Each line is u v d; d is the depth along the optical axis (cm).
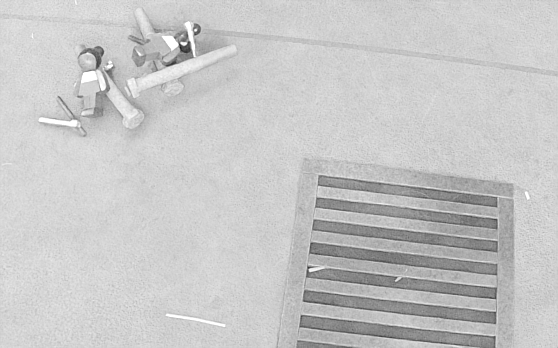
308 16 94.1
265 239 79.3
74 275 77.3
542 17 94.4
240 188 82.2
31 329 74.4
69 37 93.0
